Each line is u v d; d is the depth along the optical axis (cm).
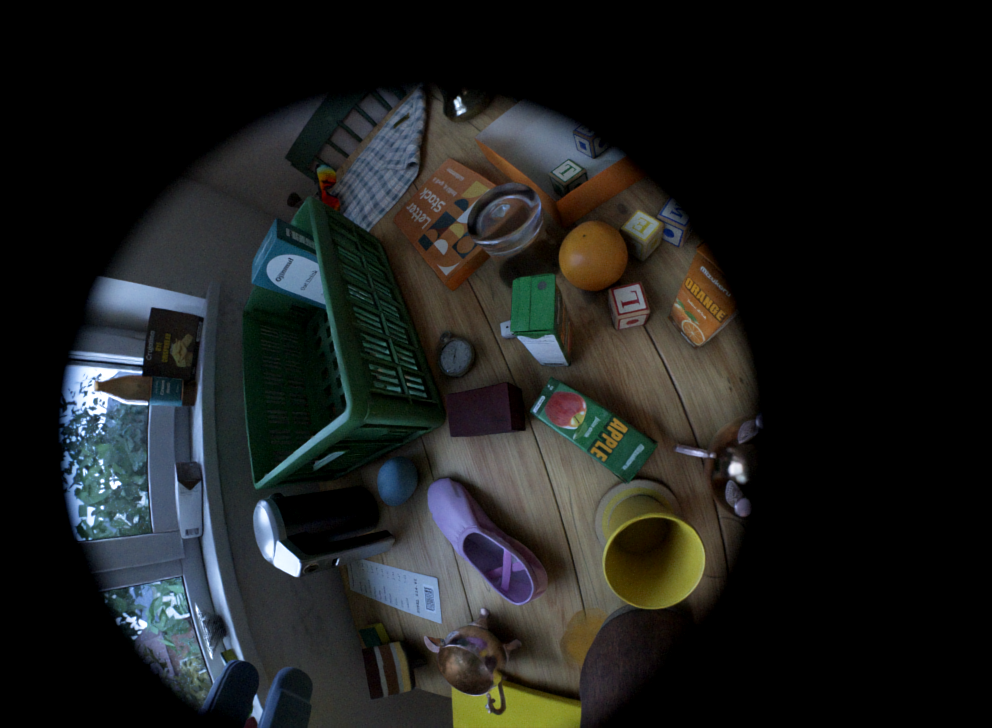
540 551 27.7
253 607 39.7
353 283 31.6
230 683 14.5
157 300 45.2
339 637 49.0
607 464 20.9
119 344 43.8
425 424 32.2
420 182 39.6
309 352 58.9
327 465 40.4
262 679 32.2
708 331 14.3
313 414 53.9
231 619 33.6
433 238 34.9
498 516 31.2
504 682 27.3
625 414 22.5
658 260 19.2
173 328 44.5
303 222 36.1
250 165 58.3
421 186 36.4
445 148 35.8
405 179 41.9
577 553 25.0
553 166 24.6
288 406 49.9
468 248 31.2
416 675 39.0
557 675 24.5
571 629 24.4
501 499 31.0
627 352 22.2
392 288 39.6
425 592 37.9
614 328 22.9
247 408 43.1
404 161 41.4
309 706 14.4
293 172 66.0
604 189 20.0
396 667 33.5
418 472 39.3
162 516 43.2
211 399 44.0
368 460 42.9
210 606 44.9
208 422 42.4
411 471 36.0
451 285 34.4
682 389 18.9
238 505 45.1
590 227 18.4
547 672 25.4
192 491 39.3
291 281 37.3
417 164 38.1
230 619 33.6
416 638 39.0
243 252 64.0
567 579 25.4
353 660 48.7
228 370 52.1
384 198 45.6
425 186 35.9
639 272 20.6
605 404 23.8
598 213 22.4
